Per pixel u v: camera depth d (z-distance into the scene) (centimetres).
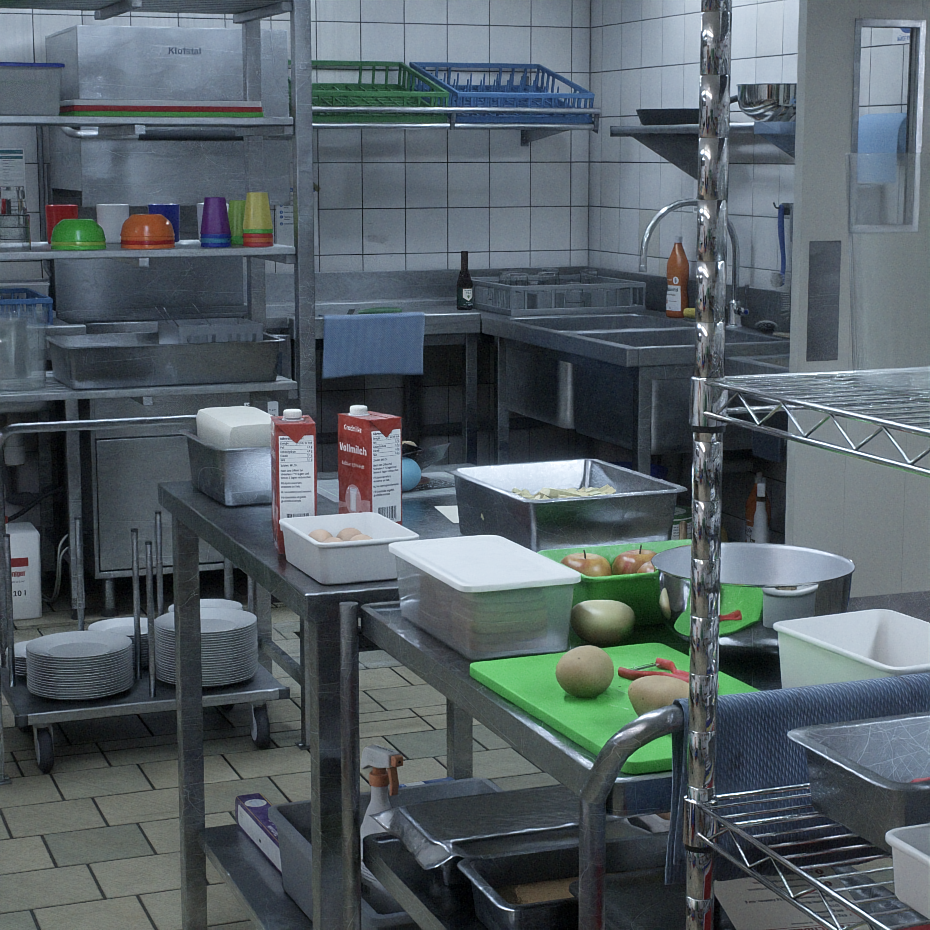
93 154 581.2
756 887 206.7
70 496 597.5
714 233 158.4
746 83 602.2
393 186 688.7
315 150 676.6
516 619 229.4
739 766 175.8
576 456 723.4
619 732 174.7
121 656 461.3
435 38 686.2
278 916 312.0
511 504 277.1
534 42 699.7
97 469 597.1
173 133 582.5
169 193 591.1
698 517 162.5
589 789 179.1
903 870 142.5
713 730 165.4
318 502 324.7
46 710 452.5
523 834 241.5
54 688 454.7
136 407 598.5
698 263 159.5
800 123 477.3
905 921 205.5
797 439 146.5
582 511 273.8
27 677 463.7
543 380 604.3
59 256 436.6
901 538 504.1
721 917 206.5
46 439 650.1
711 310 159.4
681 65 642.0
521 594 233.1
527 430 721.5
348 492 290.3
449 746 369.0
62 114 461.4
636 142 676.7
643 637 238.3
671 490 278.0
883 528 501.7
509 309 645.3
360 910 257.5
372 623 246.4
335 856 266.8
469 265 703.5
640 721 173.8
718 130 157.1
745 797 168.8
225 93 592.7
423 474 351.1
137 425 492.7
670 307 637.5
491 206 703.2
